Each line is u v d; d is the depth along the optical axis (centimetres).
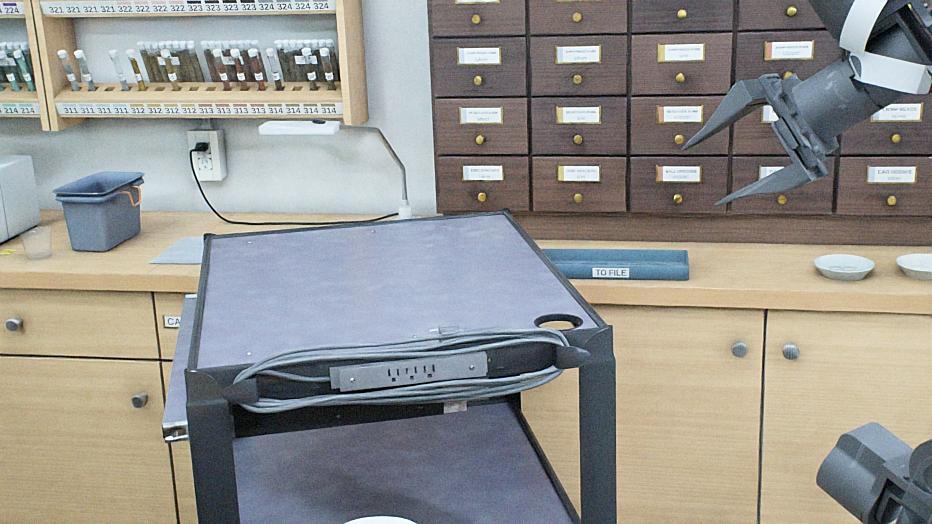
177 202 289.3
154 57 269.0
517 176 246.5
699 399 226.1
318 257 193.4
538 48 237.8
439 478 197.8
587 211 245.9
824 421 222.6
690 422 227.9
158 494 256.8
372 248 197.2
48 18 268.4
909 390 217.7
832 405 221.4
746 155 237.8
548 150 243.6
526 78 240.2
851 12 96.9
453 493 192.6
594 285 221.8
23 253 257.9
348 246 199.0
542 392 232.1
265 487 197.4
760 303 216.6
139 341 246.7
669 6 230.5
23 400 256.3
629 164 242.9
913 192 232.1
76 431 256.0
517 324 158.7
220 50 260.1
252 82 268.1
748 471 228.6
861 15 96.5
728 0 228.0
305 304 170.4
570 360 151.5
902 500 88.2
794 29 229.0
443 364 149.2
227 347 154.8
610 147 240.9
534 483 194.8
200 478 149.3
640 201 243.0
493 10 237.3
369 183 278.1
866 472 93.1
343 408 155.7
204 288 178.5
